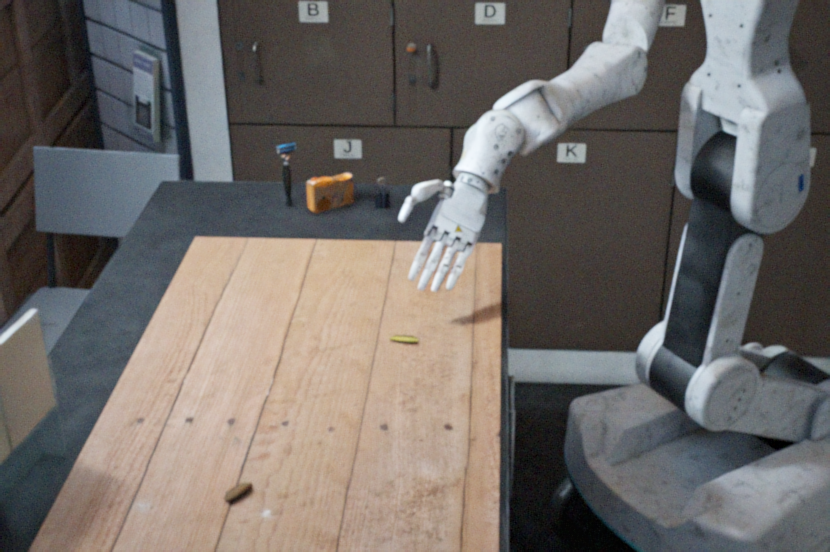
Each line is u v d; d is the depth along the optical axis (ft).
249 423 5.271
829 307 10.355
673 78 9.460
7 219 9.959
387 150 9.925
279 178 10.117
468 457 5.036
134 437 5.184
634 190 9.948
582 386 10.849
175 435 5.195
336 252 6.771
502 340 5.910
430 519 4.677
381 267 6.601
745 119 6.584
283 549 4.527
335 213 7.268
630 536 7.776
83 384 5.583
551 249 10.267
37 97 10.741
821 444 7.957
